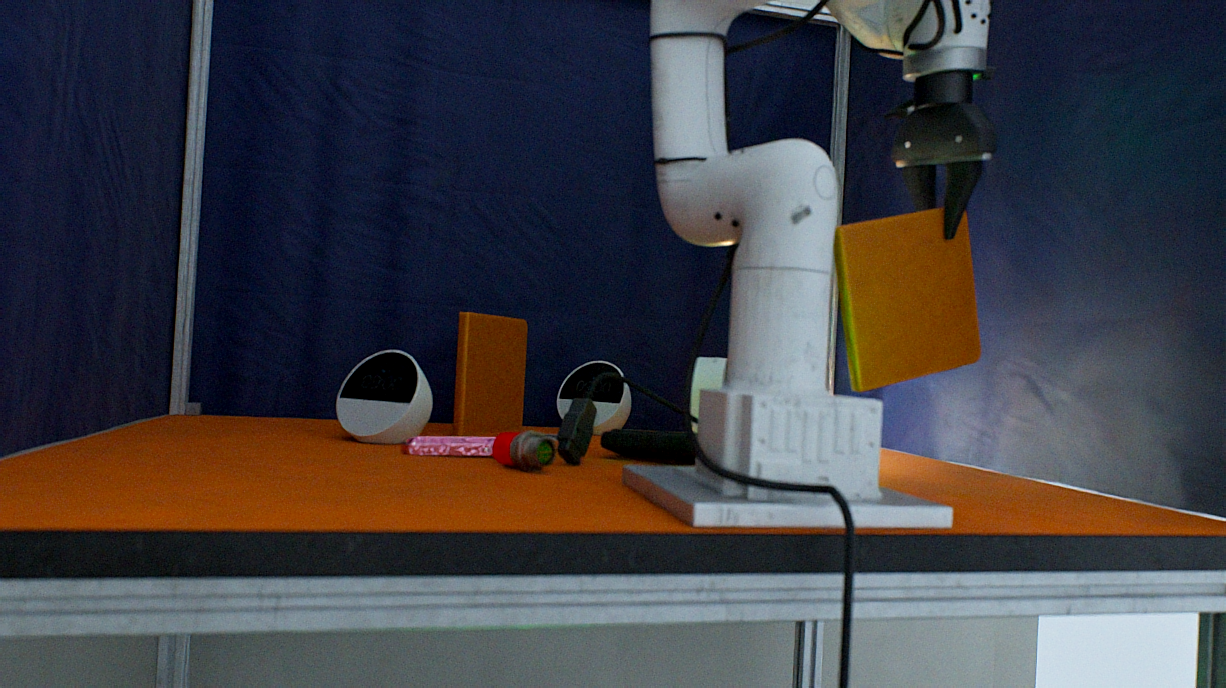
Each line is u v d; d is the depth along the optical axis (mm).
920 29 819
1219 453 759
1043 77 1005
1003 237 1053
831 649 1576
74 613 485
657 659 1487
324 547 506
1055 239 973
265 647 1319
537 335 1343
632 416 1389
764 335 661
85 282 883
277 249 1254
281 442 941
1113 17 901
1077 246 938
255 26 1253
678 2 738
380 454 882
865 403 629
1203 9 799
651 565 553
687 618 570
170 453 803
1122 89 883
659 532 556
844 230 821
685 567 559
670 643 1493
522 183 1340
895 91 1320
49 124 780
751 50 1436
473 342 1136
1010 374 1025
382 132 1297
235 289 1245
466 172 1324
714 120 773
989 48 1106
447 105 1316
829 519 597
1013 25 1057
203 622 499
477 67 1329
